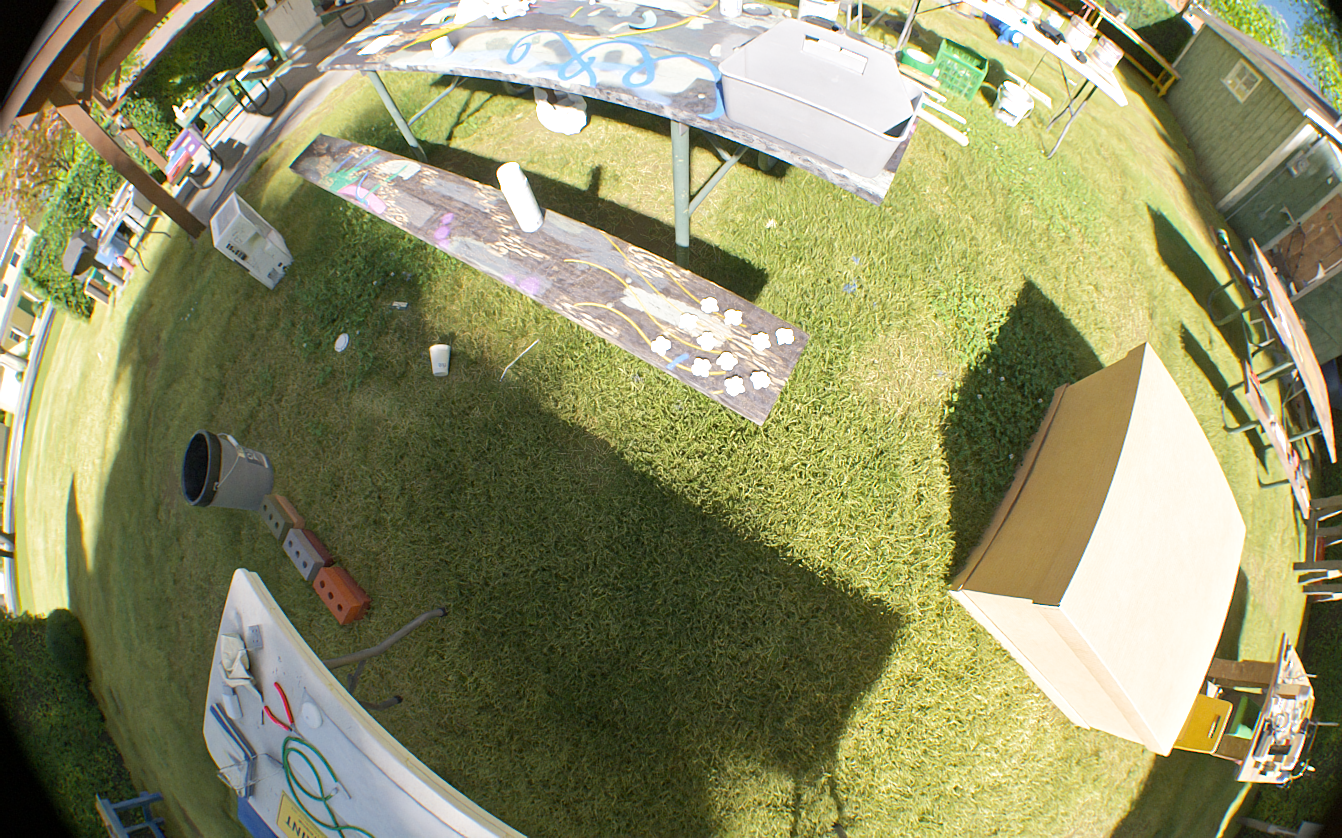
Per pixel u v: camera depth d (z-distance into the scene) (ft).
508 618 3.650
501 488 4.024
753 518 4.098
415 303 4.787
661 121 5.638
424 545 3.907
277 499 3.823
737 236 4.936
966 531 3.997
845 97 2.072
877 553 3.918
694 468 4.197
